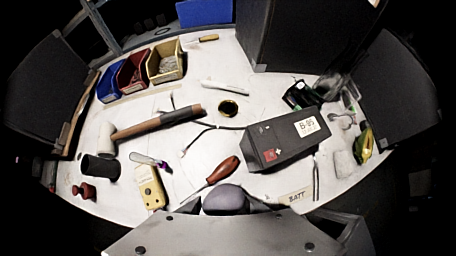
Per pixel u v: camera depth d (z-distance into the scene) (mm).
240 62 353
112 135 223
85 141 263
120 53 482
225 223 74
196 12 410
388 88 134
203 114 276
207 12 419
